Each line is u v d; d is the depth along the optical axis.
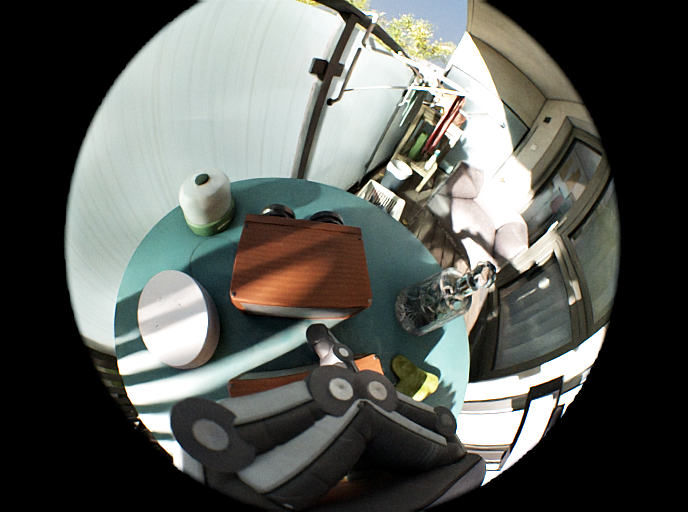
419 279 0.272
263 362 0.147
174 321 0.099
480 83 1.277
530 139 1.220
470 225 0.990
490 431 0.283
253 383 0.089
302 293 0.140
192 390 0.092
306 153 0.529
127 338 0.071
